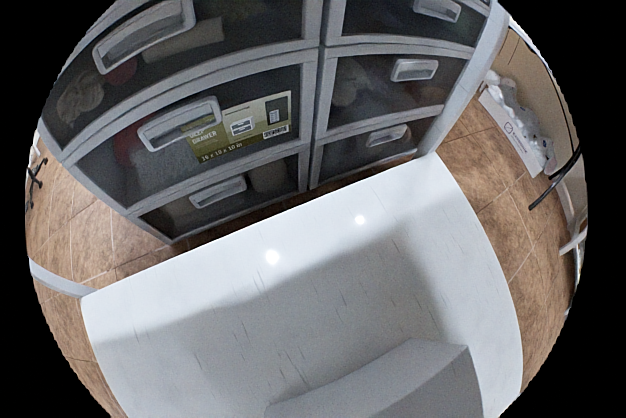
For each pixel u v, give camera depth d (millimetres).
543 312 558
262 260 434
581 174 493
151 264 630
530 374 400
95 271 593
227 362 352
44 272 208
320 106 432
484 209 761
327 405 254
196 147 390
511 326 370
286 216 471
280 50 284
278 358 362
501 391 281
